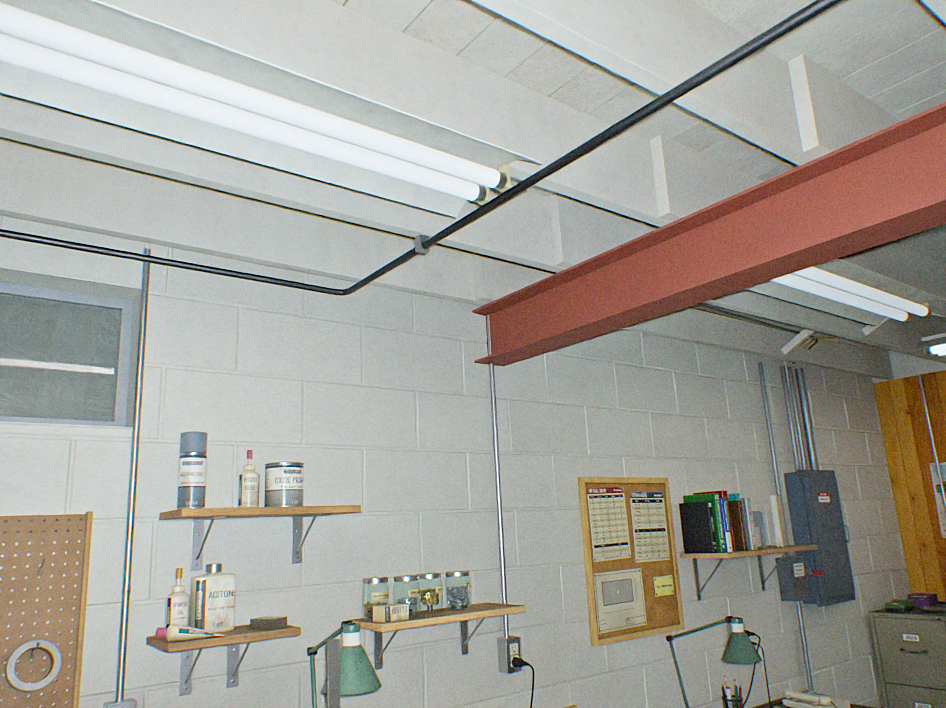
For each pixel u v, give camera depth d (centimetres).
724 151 206.9
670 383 329.2
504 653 237.2
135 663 175.2
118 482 181.6
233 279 211.9
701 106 142.3
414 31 151.3
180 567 186.1
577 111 182.2
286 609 200.4
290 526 206.2
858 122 176.4
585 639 264.7
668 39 137.3
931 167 151.1
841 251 167.8
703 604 309.6
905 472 437.0
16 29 100.4
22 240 178.2
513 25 150.9
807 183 172.8
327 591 208.7
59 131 144.0
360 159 140.2
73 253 186.8
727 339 342.7
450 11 146.0
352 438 224.4
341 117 135.0
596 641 264.8
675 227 197.2
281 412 212.0
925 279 293.1
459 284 253.2
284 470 195.5
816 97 164.1
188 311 201.7
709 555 295.1
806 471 368.9
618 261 218.8
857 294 241.0
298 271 225.5
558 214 225.5
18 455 169.9
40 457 172.5
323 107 131.6
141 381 188.1
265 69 120.2
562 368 288.3
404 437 236.0
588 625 267.0
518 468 262.9
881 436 448.6
